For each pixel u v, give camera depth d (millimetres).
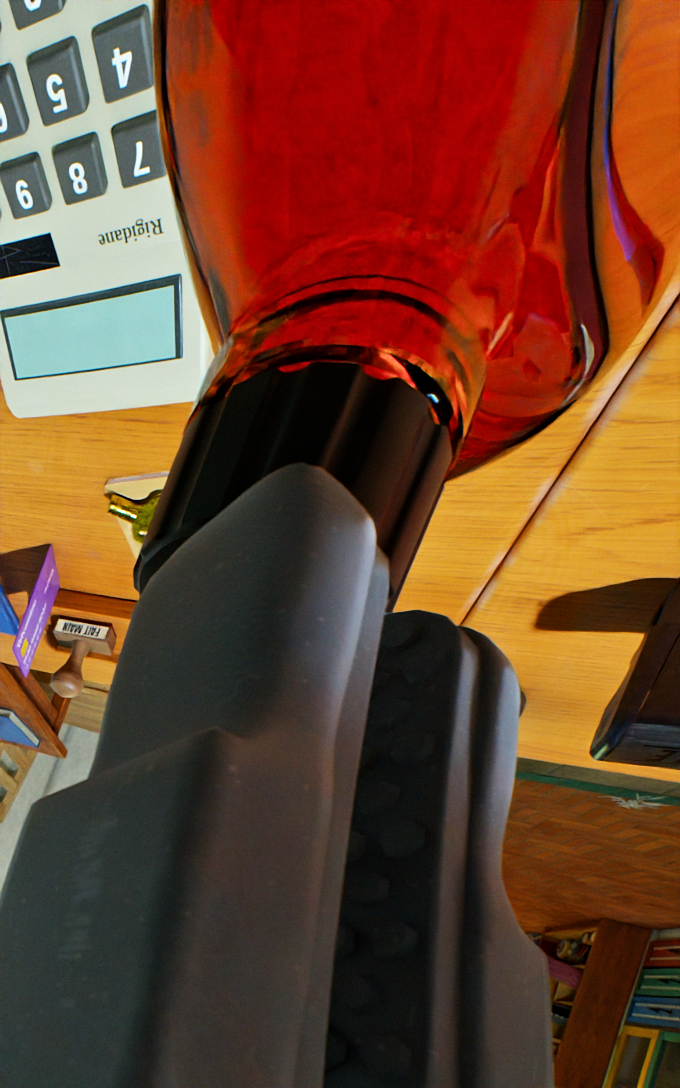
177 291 252
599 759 338
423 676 53
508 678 54
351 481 65
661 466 279
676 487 286
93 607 509
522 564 346
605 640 382
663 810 2555
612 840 2974
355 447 65
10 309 287
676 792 2395
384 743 54
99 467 377
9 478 417
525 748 526
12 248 267
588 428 275
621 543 318
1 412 367
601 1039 4082
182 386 276
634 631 369
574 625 377
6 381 312
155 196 233
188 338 262
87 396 298
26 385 309
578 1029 4123
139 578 82
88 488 397
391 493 66
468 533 336
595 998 4126
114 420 341
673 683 314
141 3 195
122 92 209
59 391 303
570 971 4242
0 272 277
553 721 477
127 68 204
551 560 338
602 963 4148
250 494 50
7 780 2385
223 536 50
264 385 68
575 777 2509
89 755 2901
